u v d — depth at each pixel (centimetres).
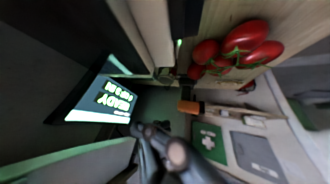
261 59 19.1
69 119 21.0
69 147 36.9
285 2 16.1
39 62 29.1
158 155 8.5
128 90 38.6
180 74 37.3
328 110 173.0
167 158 7.2
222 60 22.2
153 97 55.9
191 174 6.1
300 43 21.1
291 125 90.5
